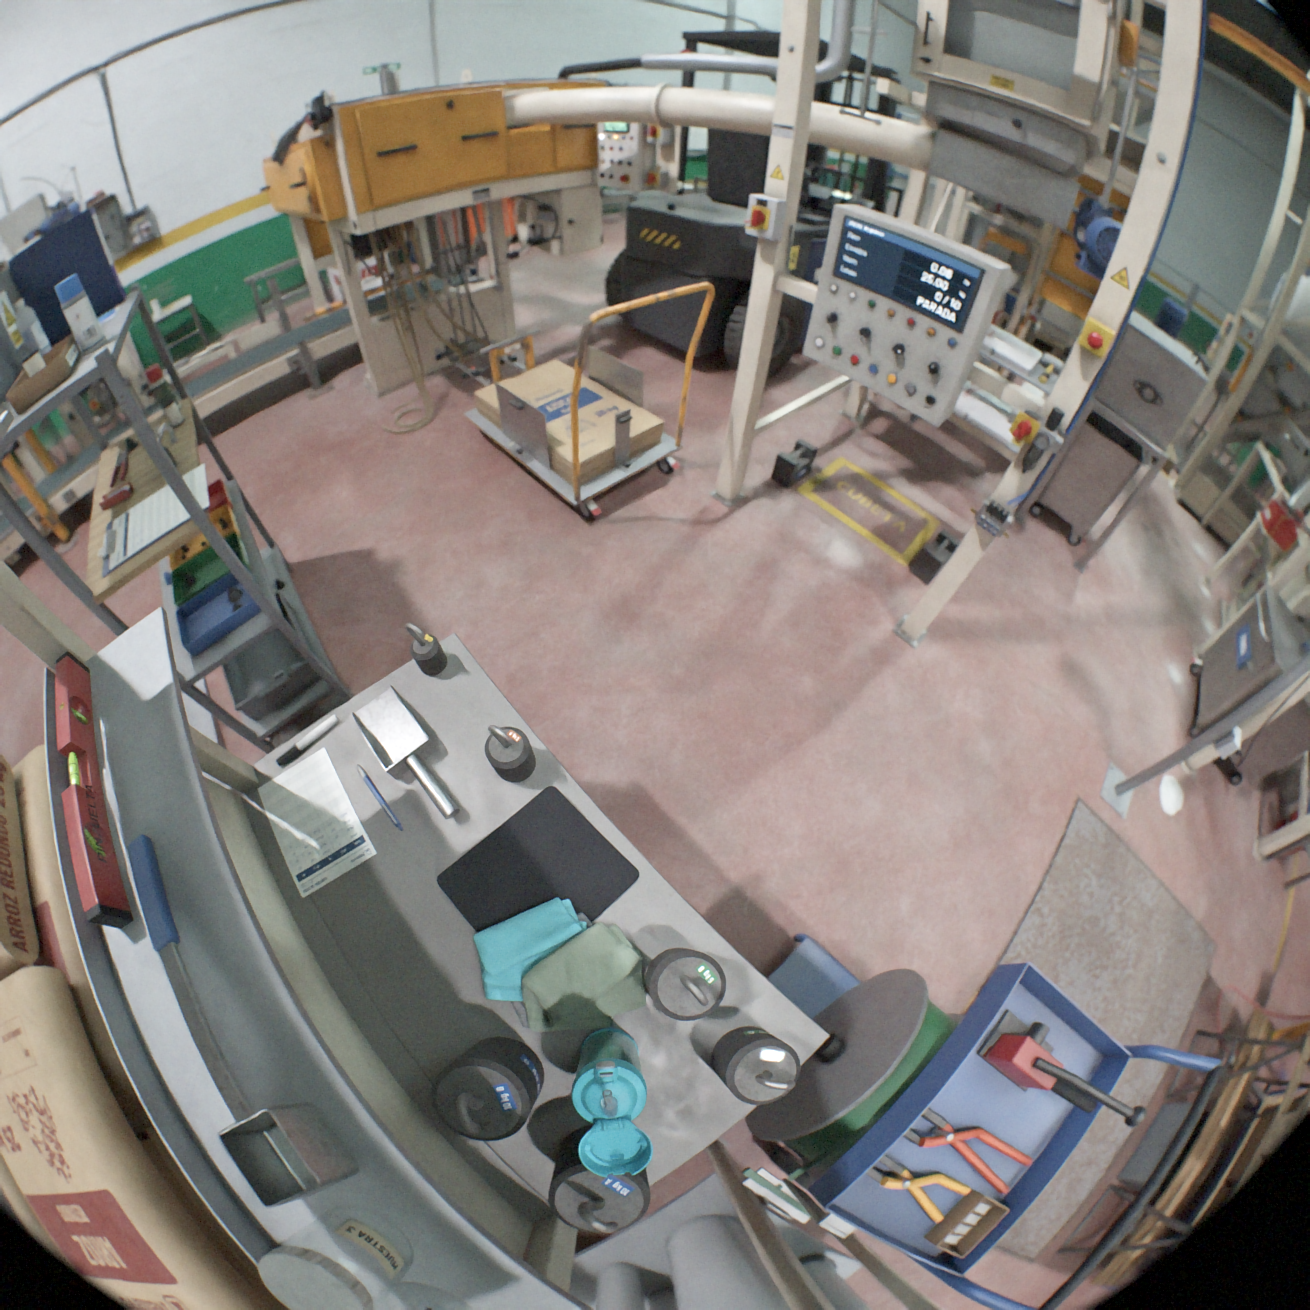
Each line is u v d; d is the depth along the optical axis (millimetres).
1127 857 1099
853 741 1514
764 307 1496
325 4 2168
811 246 2427
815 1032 488
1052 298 1976
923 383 1123
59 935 374
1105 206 687
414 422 2637
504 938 558
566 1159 330
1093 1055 317
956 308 935
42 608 335
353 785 717
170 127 2182
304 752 746
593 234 2514
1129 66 418
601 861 656
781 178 1154
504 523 2128
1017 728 1493
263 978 235
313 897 598
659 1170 368
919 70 842
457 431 2565
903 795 1386
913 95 1150
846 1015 749
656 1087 453
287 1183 123
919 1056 506
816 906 1198
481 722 795
